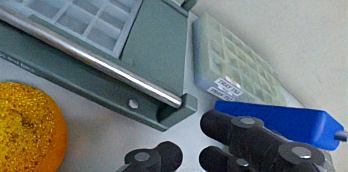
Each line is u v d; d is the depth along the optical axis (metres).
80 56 0.139
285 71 0.490
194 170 0.210
